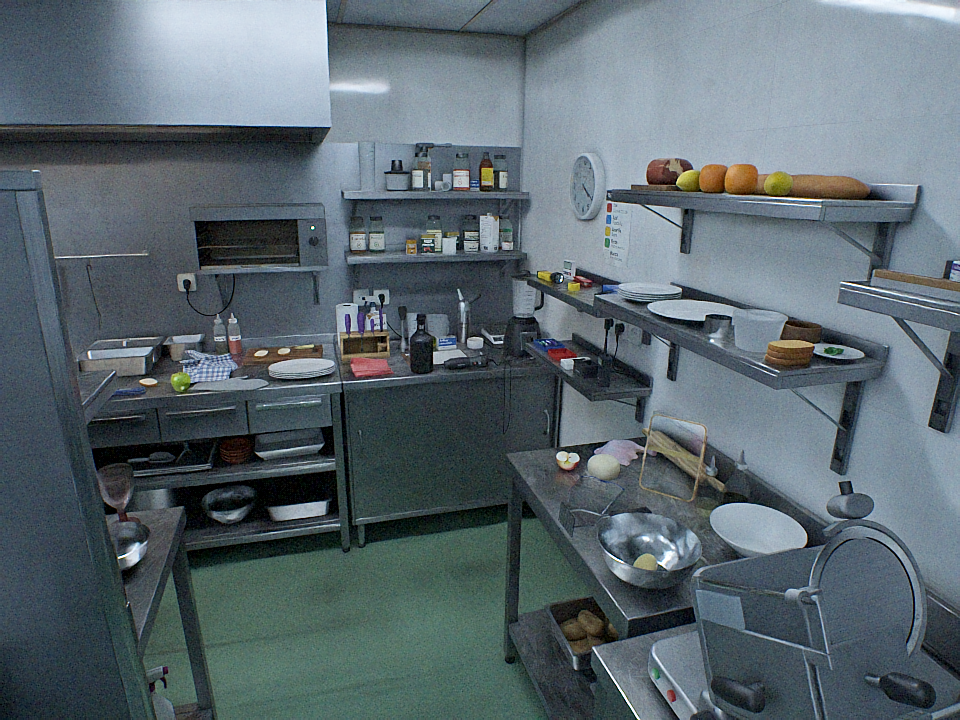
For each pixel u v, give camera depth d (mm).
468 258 3142
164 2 1851
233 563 2830
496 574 2789
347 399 2712
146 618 1245
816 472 1486
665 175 1713
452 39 3050
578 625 2081
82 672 1109
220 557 2872
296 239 3020
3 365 924
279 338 3200
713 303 1753
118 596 1090
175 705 2038
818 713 688
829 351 1294
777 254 1563
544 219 3087
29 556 1019
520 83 3211
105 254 2878
